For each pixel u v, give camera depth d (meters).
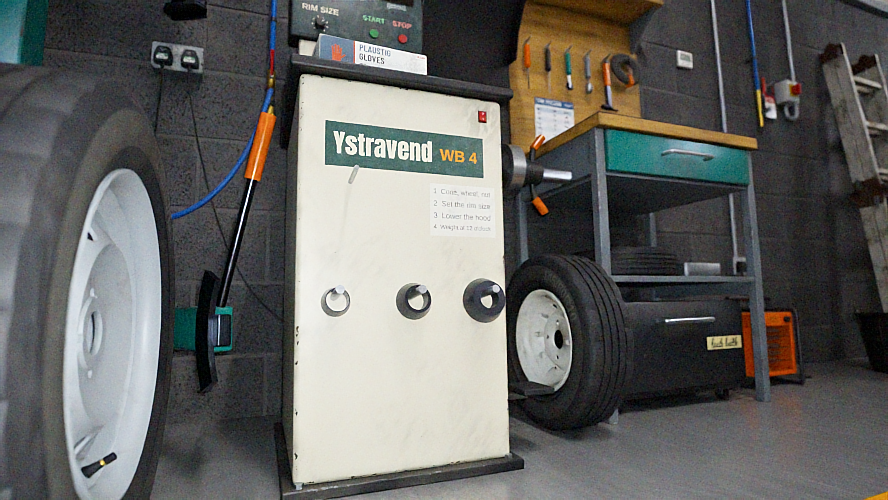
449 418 0.953
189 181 1.480
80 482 0.445
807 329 2.449
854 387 1.753
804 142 2.606
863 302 2.652
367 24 1.402
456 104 1.034
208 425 1.368
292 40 1.350
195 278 1.458
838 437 1.134
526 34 1.975
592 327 1.109
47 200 0.361
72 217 0.389
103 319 0.622
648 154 1.460
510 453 0.989
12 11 1.184
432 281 0.971
